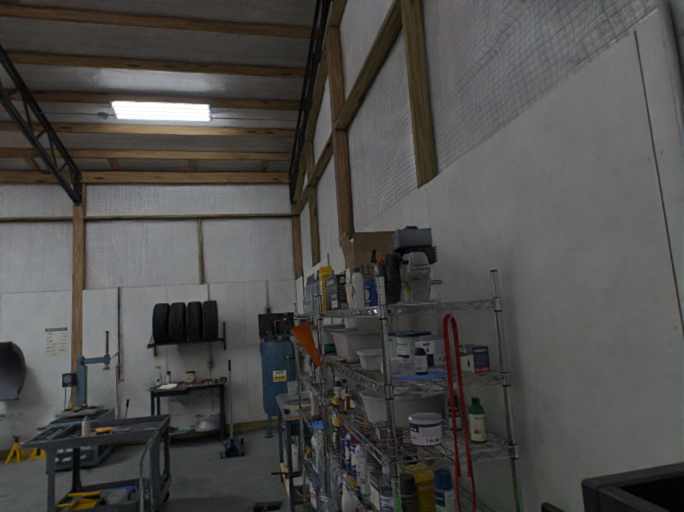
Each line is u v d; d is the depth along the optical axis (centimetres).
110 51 514.1
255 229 767.3
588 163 119.0
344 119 405.7
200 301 720.2
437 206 210.0
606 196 113.6
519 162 148.0
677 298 96.2
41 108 583.4
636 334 106.4
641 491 39.0
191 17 485.8
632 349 107.7
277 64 561.3
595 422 119.9
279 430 485.1
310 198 601.6
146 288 705.6
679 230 95.1
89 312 683.5
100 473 547.7
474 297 179.7
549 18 147.5
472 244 179.7
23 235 689.0
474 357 156.1
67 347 670.5
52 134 608.3
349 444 216.5
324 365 256.2
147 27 489.6
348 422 193.9
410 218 243.4
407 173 276.3
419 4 249.5
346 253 229.1
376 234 216.5
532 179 141.8
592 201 118.1
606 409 116.1
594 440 120.5
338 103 429.3
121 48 511.3
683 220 94.2
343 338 231.7
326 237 550.2
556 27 144.9
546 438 139.7
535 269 141.9
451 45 216.1
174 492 469.8
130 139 661.6
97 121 619.8
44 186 705.5
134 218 723.5
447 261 201.9
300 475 439.3
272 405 660.3
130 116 583.9
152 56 527.6
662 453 100.9
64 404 659.3
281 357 669.6
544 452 140.9
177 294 714.2
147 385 686.6
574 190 124.3
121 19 467.5
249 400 715.1
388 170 311.3
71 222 707.7
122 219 724.6
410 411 177.7
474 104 195.9
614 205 111.3
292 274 771.3
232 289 733.4
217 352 714.9
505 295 158.6
